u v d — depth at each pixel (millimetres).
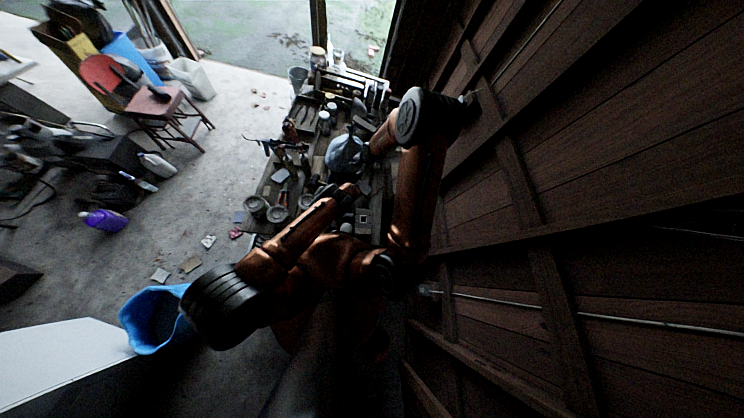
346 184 565
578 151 585
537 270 624
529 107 734
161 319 1074
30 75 1511
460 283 1075
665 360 340
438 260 1282
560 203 619
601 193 509
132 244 1247
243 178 1709
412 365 1395
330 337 125
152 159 1351
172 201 1451
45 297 980
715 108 326
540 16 781
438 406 875
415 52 2046
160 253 1280
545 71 735
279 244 323
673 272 356
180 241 1351
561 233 556
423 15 1723
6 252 1002
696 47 355
